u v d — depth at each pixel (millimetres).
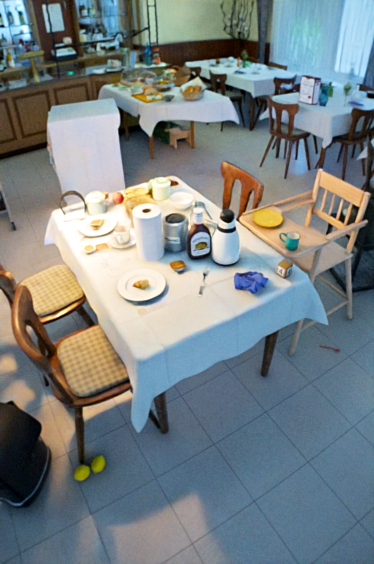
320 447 1722
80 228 1891
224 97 3985
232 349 1506
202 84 4033
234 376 2075
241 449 1738
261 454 1713
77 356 1613
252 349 2221
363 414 1845
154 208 1607
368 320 2364
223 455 1718
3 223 3451
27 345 1250
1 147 4648
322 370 2079
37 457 1516
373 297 2531
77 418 1556
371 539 1392
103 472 1660
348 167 4259
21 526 1465
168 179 2245
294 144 4842
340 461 1660
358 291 2566
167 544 1416
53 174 4286
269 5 5889
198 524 1475
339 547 1378
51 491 1586
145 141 5022
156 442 1779
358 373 2048
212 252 1656
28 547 1403
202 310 1444
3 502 1506
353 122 3557
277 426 1824
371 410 1860
